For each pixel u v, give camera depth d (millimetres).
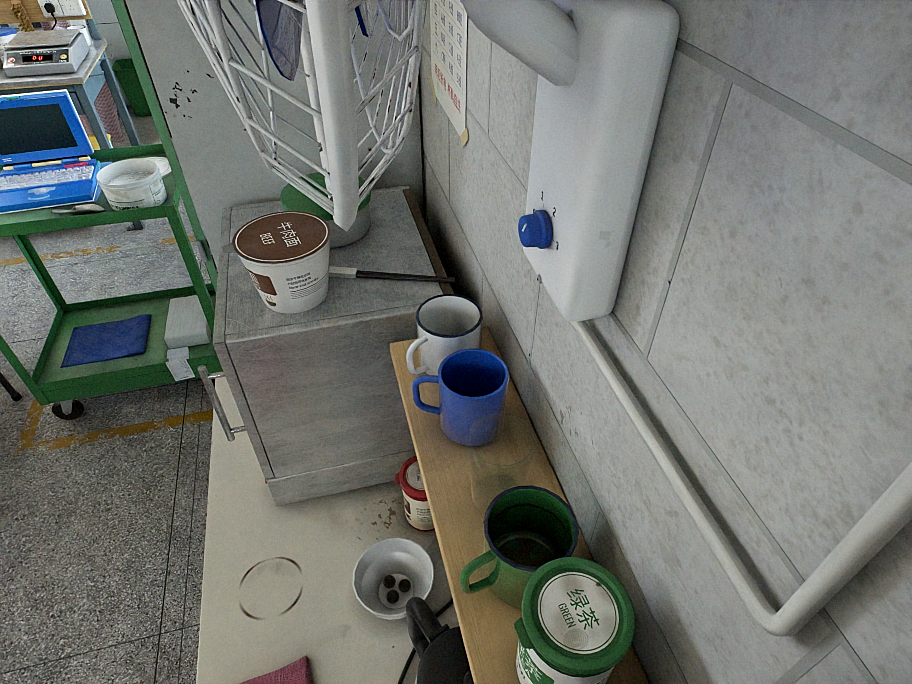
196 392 2284
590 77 340
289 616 934
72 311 2332
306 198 929
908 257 218
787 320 283
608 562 564
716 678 405
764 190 283
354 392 921
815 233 258
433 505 642
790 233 272
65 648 1590
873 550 241
